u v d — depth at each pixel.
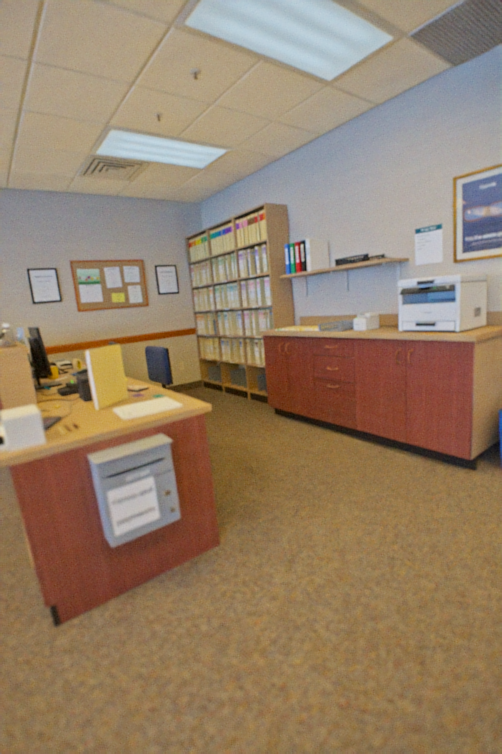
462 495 2.109
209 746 0.983
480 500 2.039
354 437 3.137
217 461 2.904
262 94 2.629
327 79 2.493
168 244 5.131
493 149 2.354
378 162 3.026
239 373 4.922
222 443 3.275
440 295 2.691
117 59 2.097
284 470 2.647
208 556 1.795
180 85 2.426
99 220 4.563
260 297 4.178
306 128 3.238
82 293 4.523
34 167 3.486
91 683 1.190
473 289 2.356
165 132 3.078
